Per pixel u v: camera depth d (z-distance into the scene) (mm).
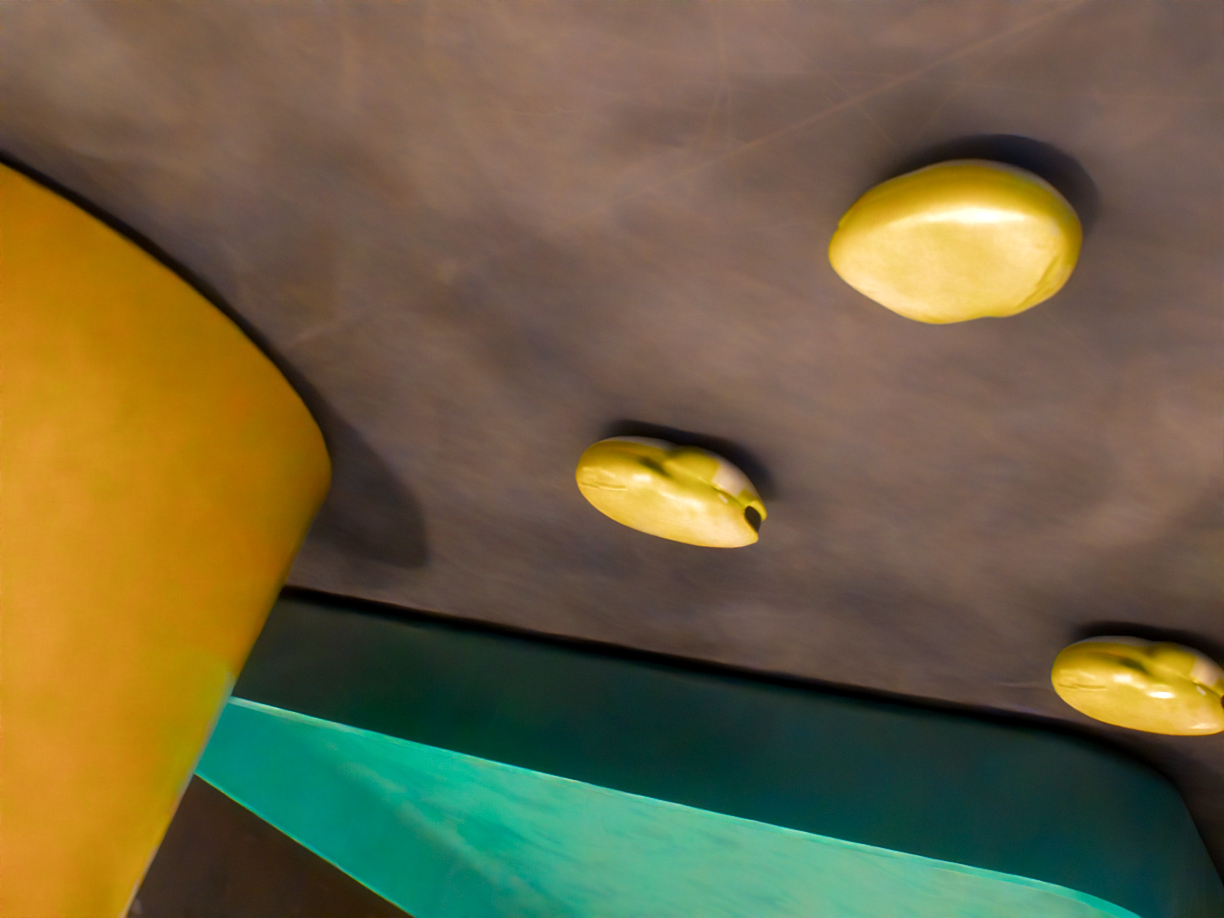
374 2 183
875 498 240
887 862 386
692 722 312
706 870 456
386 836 519
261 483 274
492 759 323
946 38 155
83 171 244
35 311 244
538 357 241
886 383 212
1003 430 211
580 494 277
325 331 260
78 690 245
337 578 364
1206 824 302
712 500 239
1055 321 187
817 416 226
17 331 242
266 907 596
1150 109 152
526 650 340
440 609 355
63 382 244
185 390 258
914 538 246
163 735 264
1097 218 169
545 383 247
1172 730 242
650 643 325
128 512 251
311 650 362
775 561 271
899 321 199
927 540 245
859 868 399
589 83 182
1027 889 366
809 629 290
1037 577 242
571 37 176
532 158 198
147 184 240
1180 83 148
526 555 309
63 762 244
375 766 497
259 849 591
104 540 248
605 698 323
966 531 238
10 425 239
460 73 189
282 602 377
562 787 434
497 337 240
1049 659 264
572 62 179
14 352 241
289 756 483
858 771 291
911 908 415
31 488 240
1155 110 152
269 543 282
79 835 248
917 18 154
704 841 429
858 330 204
